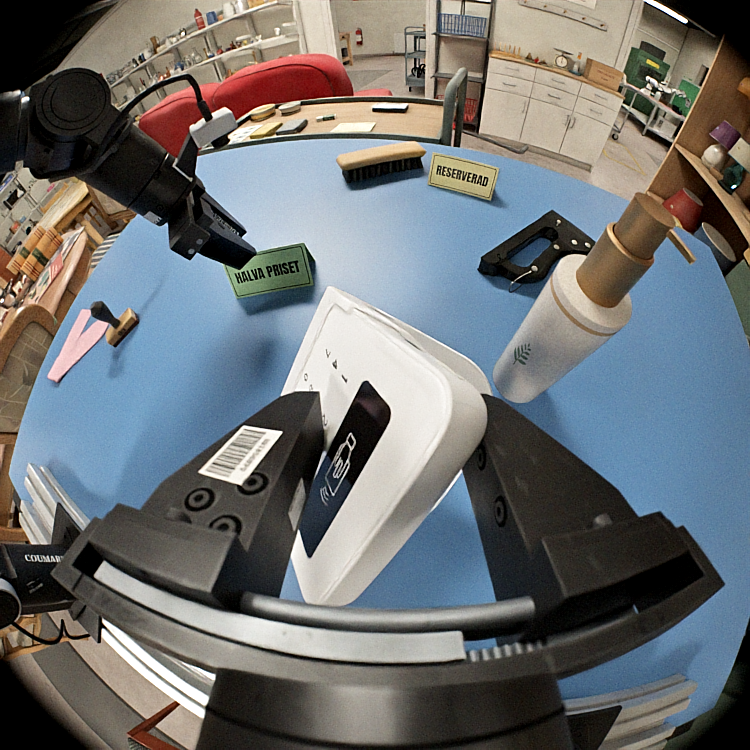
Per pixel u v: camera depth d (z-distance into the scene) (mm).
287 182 428
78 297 380
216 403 276
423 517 85
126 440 262
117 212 1019
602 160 2064
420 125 587
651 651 139
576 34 970
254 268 301
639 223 85
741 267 392
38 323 421
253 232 377
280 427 87
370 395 98
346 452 101
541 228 325
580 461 71
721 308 301
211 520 52
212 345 304
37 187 2123
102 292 371
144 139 118
